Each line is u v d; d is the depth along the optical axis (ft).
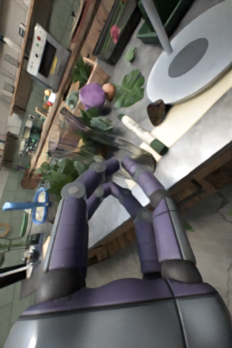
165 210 0.309
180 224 0.282
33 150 6.777
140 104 1.094
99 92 1.358
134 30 1.439
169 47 0.845
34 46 4.133
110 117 1.445
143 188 0.410
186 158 0.702
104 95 1.377
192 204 2.475
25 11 4.481
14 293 5.064
